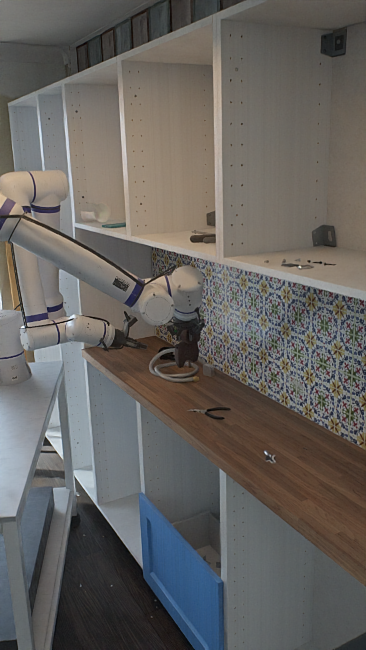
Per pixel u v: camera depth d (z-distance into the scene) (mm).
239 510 1761
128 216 2028
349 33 1490
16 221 1531
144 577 2414
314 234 1656
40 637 1962
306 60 1516
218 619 1853
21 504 1613
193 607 2037
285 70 1492
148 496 2326
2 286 3540
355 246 1587
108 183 2578
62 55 3378
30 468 1762
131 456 2959
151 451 2284
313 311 1810
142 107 1953
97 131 2502
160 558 2243
